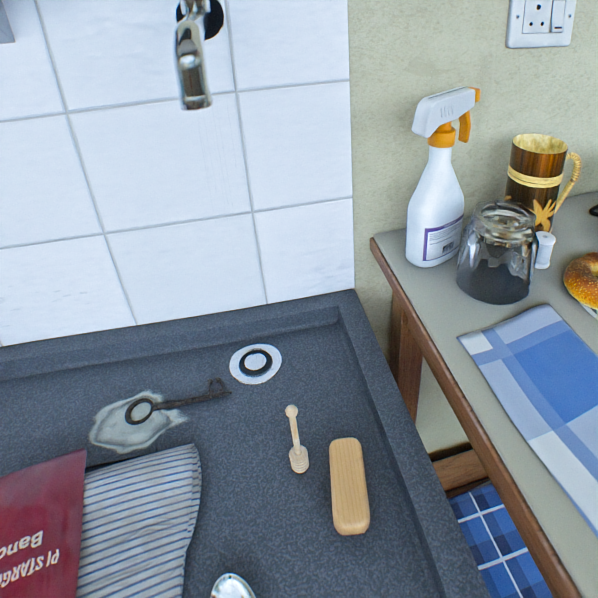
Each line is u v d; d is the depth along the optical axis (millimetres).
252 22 480
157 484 412
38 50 432
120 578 353
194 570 365
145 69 471
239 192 566
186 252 583
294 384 557
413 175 631
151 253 570
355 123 573
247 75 504
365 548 378
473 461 935
